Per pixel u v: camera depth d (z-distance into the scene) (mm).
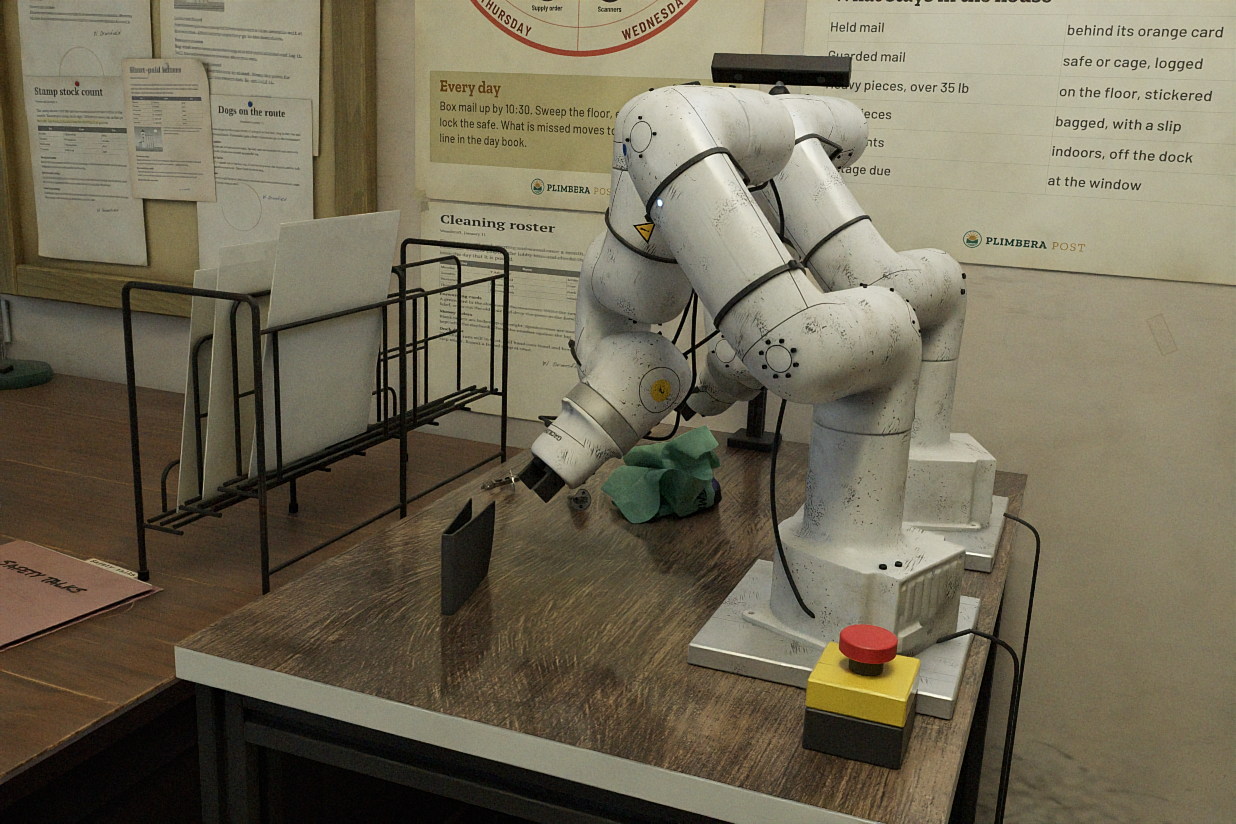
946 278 1184
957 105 1564
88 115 2117
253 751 972
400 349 1447
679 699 897
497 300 1894
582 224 1809
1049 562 1647
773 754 826
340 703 898
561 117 1785
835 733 822
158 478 1682
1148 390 1550
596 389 1069
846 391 871
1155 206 1498
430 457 1832
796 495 1386
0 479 1651
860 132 1259
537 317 1872
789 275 842
